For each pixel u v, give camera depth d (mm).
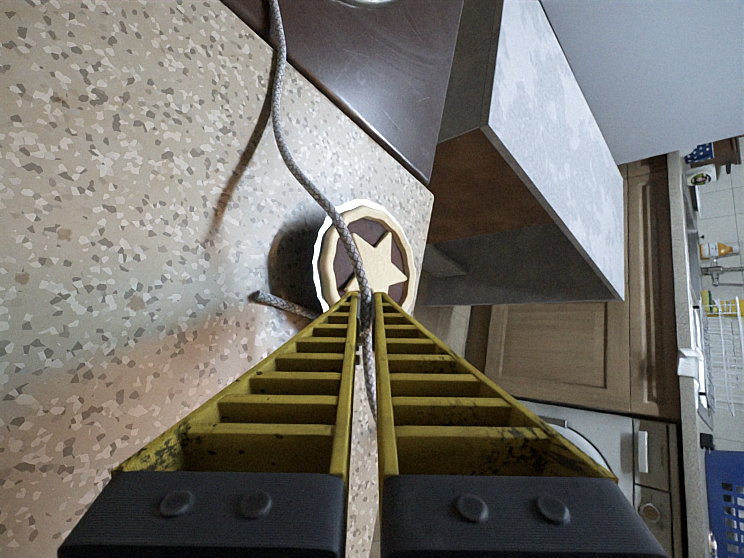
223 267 152
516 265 1506
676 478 1237
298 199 181
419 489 60
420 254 246
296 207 180
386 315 127
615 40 1168
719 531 1184
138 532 53
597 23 1135
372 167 220
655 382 1343
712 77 1203
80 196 121
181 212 143
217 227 152
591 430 1446
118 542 51
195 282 144
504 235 1595
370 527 196
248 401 81
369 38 238
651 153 1534
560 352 1597
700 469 1172
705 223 1911
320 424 74
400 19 263
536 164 769
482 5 763
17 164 111
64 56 121
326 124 198
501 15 710
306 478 61
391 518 56
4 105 110
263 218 167
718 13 1042
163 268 136
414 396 91
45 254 114
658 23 1098
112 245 126
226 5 173
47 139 116
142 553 52
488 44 705
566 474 69
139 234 132
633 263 1536
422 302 1748
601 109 1401
